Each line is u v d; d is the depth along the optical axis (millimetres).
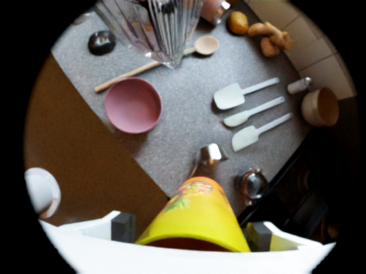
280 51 491
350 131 473
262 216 492
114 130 355
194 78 408
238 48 447
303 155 492
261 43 449
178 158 392
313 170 503
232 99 420
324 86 459
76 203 1090
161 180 380
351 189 585
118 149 1186
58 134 1068
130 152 363
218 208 103
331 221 534
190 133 402
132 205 1202
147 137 374
